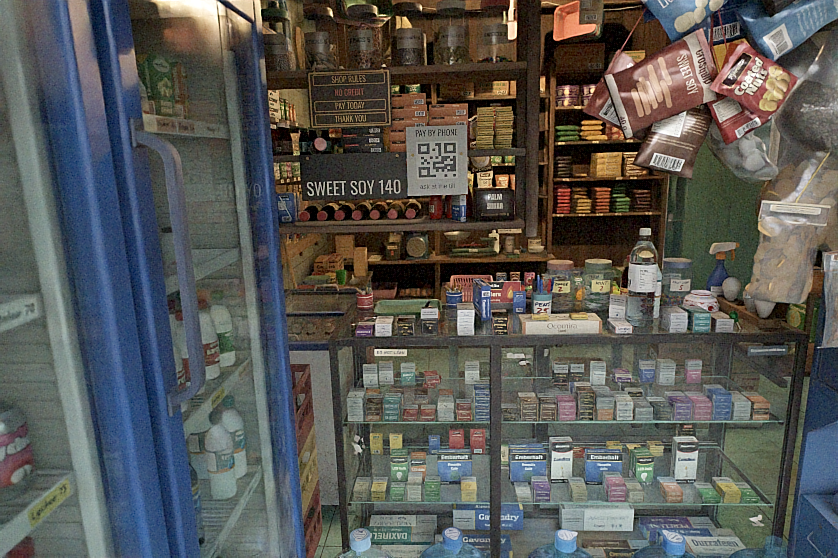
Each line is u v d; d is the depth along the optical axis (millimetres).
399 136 1750
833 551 1635
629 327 1771
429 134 1735
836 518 1660
